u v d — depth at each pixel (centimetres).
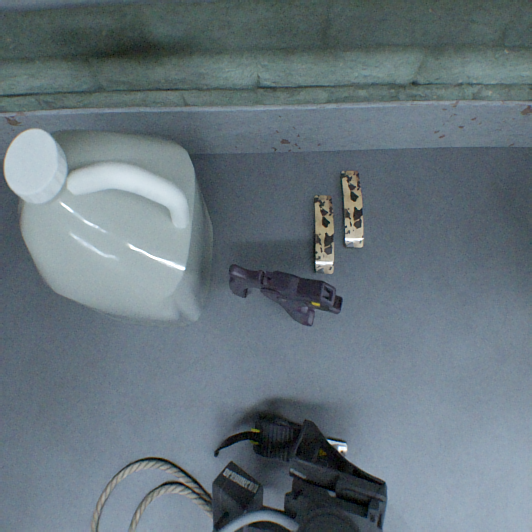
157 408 55.6
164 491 52.9
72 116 53.4
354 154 62.7
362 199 61.3
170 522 53.0
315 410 55.6
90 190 35.3
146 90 56.5
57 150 34.0
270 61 51.6
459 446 54.8
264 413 55.5
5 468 54.0
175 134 57.7
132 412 55.5
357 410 55.6
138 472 54.1
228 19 45.7
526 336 57.5
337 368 56.6
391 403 55.8
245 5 44.3
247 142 59.8
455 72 54.1
